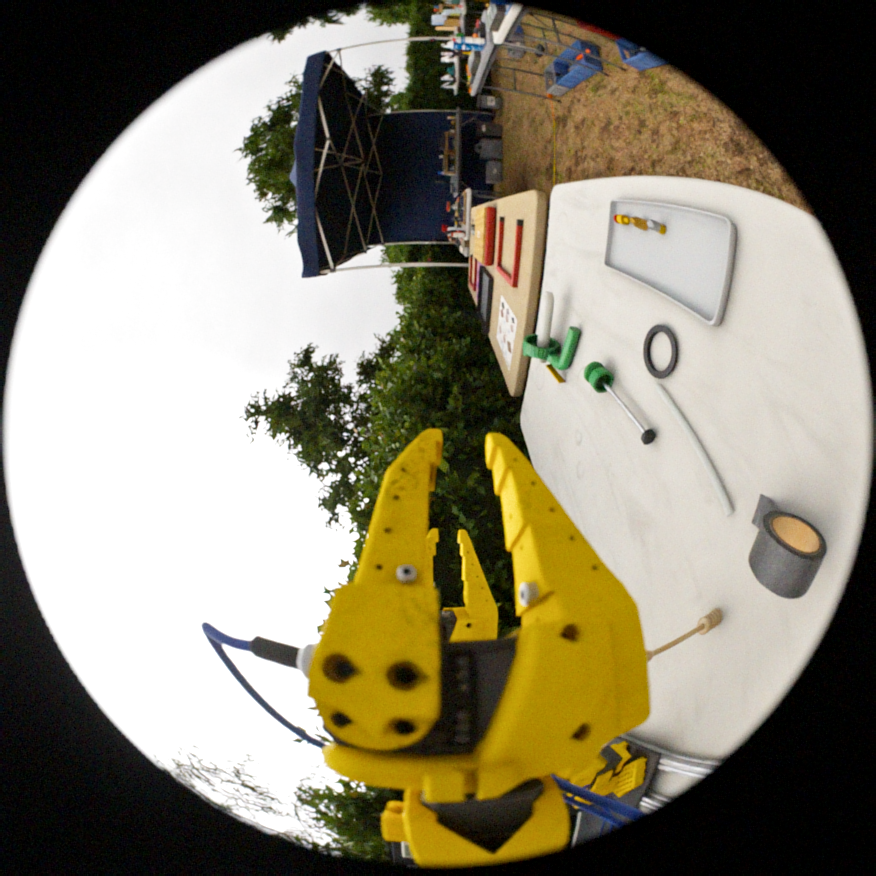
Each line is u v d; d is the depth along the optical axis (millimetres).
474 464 1177
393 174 3843
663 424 288
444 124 3101
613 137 787
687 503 235
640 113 444
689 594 197
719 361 185
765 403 127
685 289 212
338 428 15093
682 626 188
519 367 984
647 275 276
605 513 421
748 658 69
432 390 1465
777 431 112
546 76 803
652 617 248
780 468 107
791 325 78
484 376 1535
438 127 3150
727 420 180
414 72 2191
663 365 281
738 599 122
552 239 572
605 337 419
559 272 568
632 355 348
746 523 141
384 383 1244
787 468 98
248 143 7260
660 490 288
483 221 1145
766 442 126
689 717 91
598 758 124
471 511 1007
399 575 56
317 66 742
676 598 216
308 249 2308
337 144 2816
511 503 82
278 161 6364
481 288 1665
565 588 55
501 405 1482
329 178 3206
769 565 69
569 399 580
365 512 871
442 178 3928
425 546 65
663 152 518
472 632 175
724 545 165
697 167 384
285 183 9447
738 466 162
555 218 528
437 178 3928
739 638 96
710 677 104
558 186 465
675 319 245
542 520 71
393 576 58
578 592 53
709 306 181
